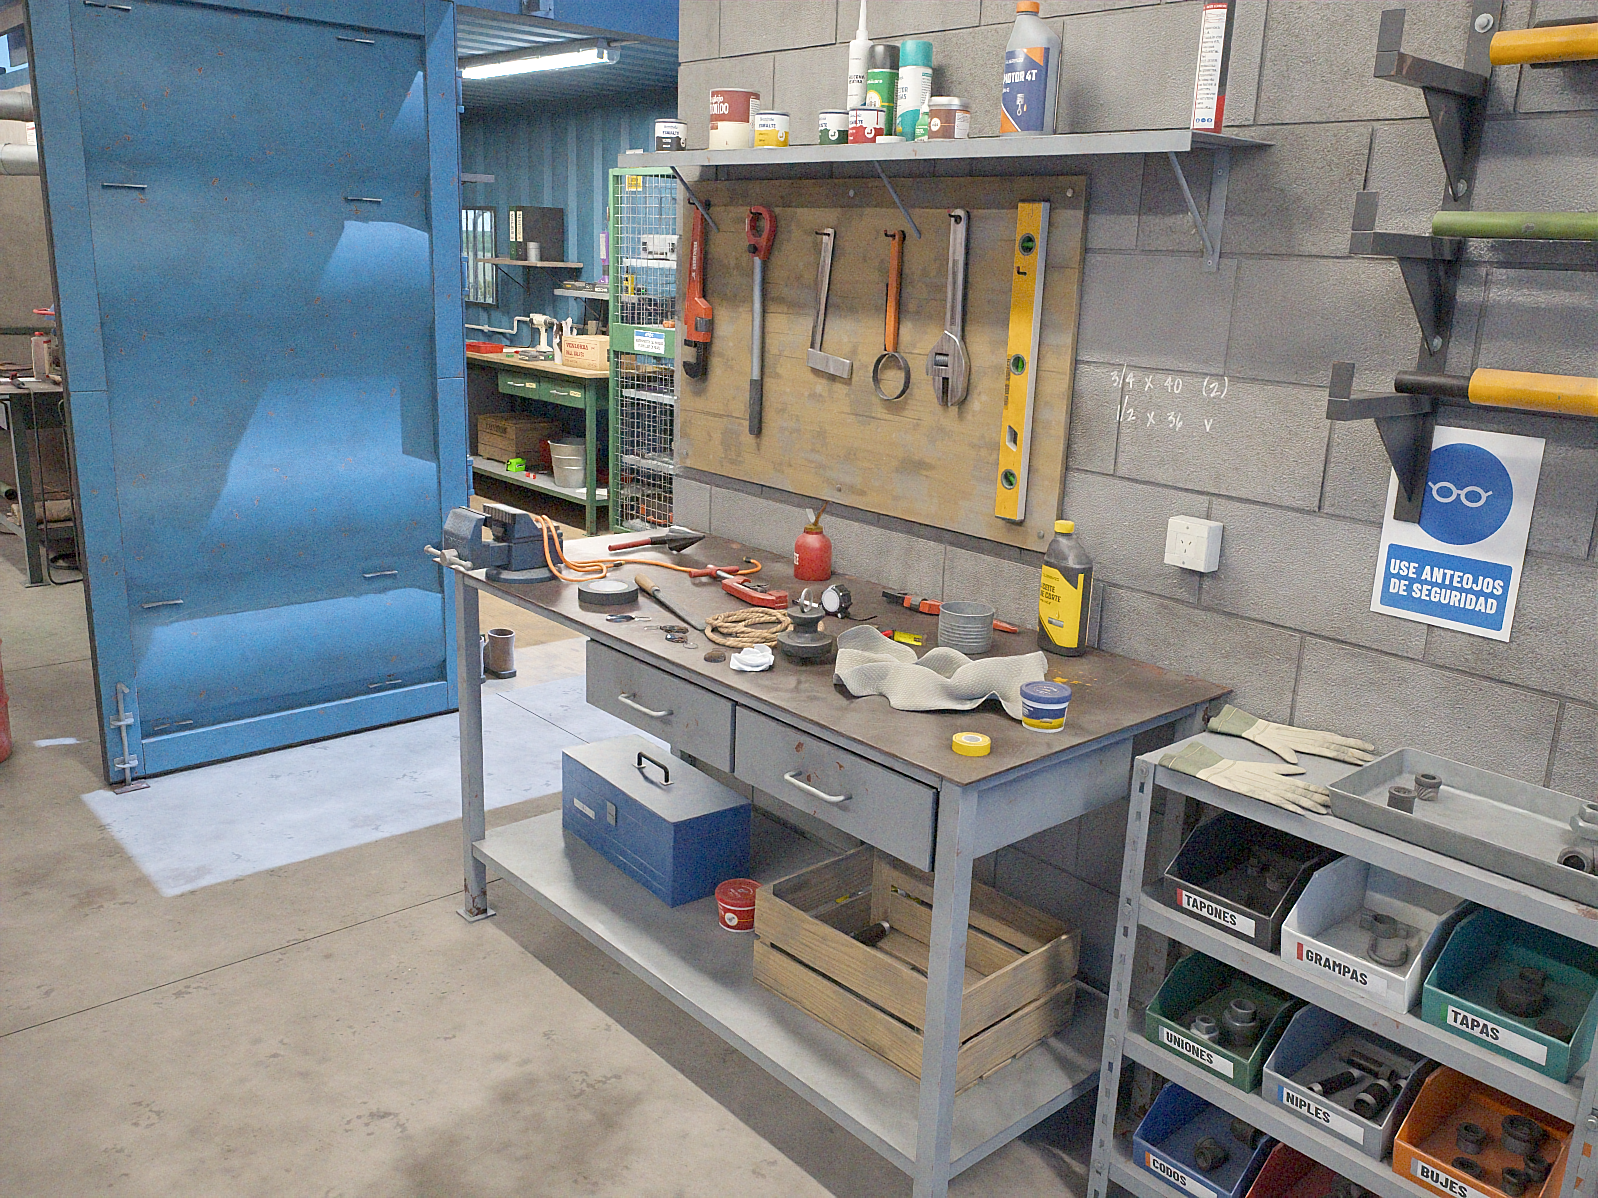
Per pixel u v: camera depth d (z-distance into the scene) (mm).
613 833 3003
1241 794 1928
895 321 2715
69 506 6033
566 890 2898
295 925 3096
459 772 4016
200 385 3764
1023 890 2722
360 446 4120
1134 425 2360
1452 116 1828
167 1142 2348
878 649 2285
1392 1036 1807
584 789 3091
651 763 3102
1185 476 2298
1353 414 1794
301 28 3738
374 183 3972
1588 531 1836
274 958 2953
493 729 4377
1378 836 1803
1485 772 1934
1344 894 2046
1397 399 1874
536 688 4793
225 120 3626
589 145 7737
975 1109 2212
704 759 2339
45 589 5808
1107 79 2300
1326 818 1856
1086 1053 2381
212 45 3565
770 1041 2377
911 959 2656
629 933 2729
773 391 3054
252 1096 2481
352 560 4184
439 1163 2323
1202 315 2231
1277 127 2089
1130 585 2418
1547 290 1831
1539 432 1864
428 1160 2330
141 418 3678
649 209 7397
